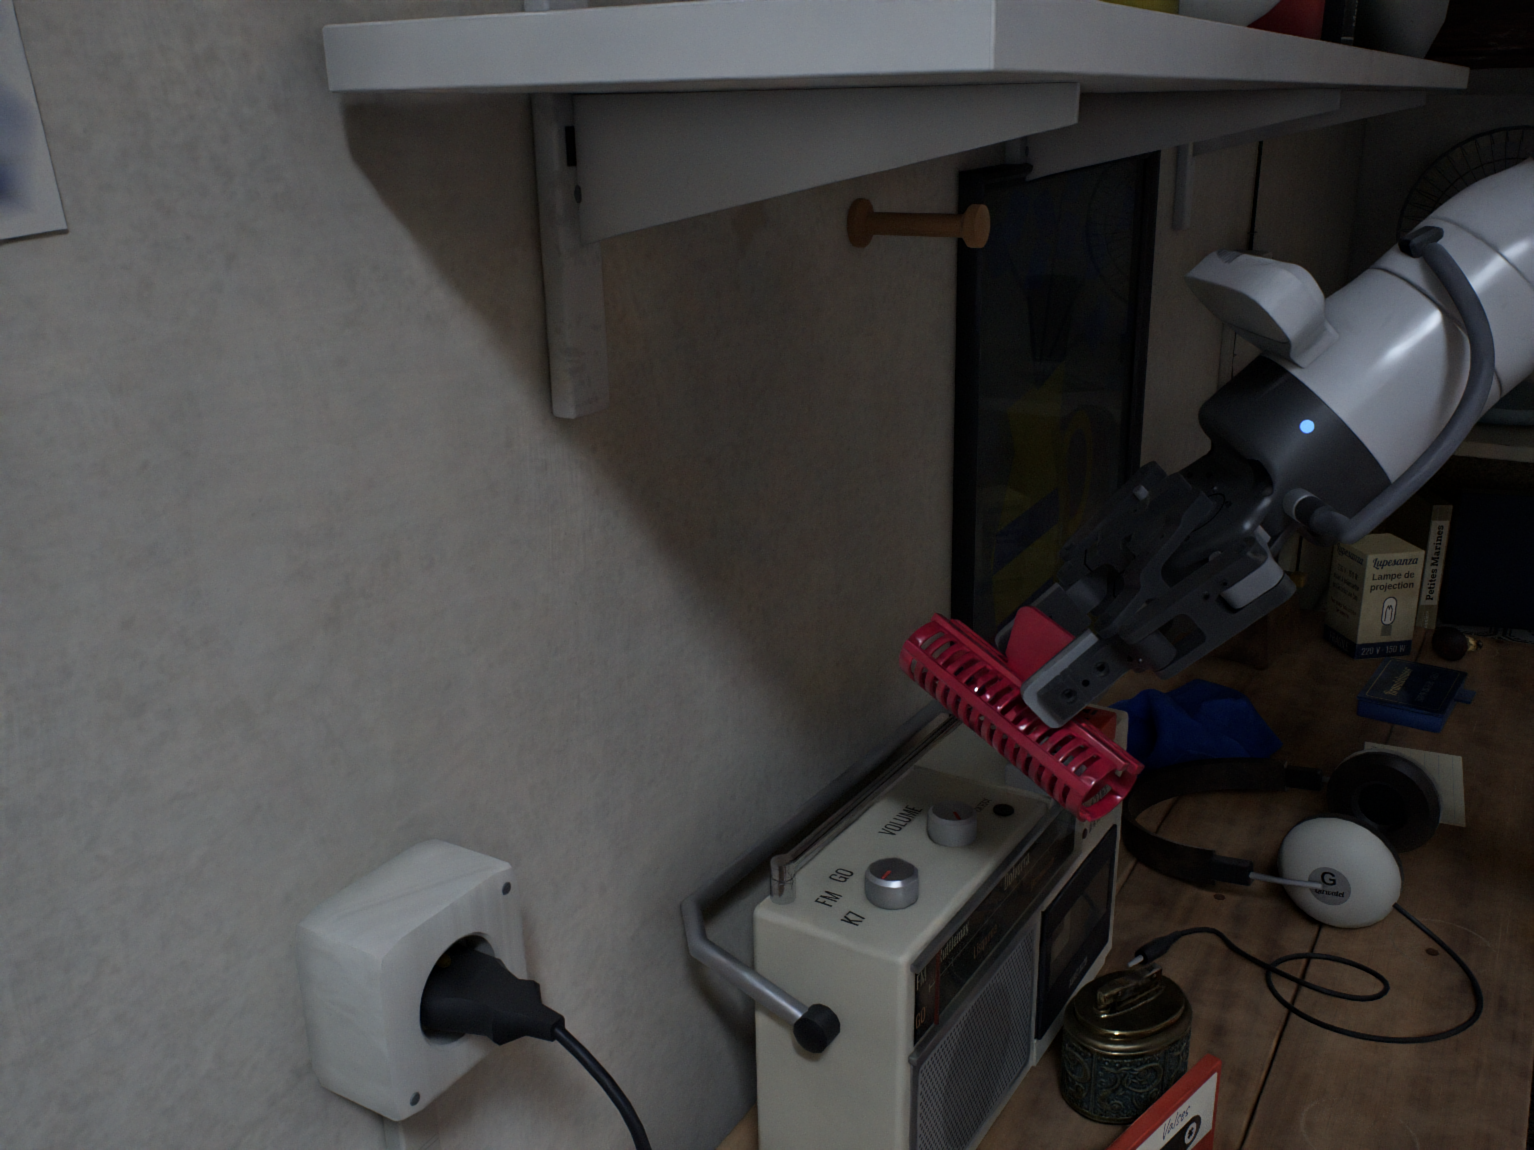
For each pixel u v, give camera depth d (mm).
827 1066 630
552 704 570
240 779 435
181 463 399
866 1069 617
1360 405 496
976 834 681
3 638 360
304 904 467
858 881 648
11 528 358
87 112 359
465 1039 490
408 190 459
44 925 383
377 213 449
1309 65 610
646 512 609
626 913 644
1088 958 827
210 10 385
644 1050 677
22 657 366
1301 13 649
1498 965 868
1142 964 875
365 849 488
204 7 383
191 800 420
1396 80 853
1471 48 1562
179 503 400
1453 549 2181
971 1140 697
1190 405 1461
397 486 475
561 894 596
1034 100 420
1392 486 458
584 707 590
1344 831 885
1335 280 2177
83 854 390
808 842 646
